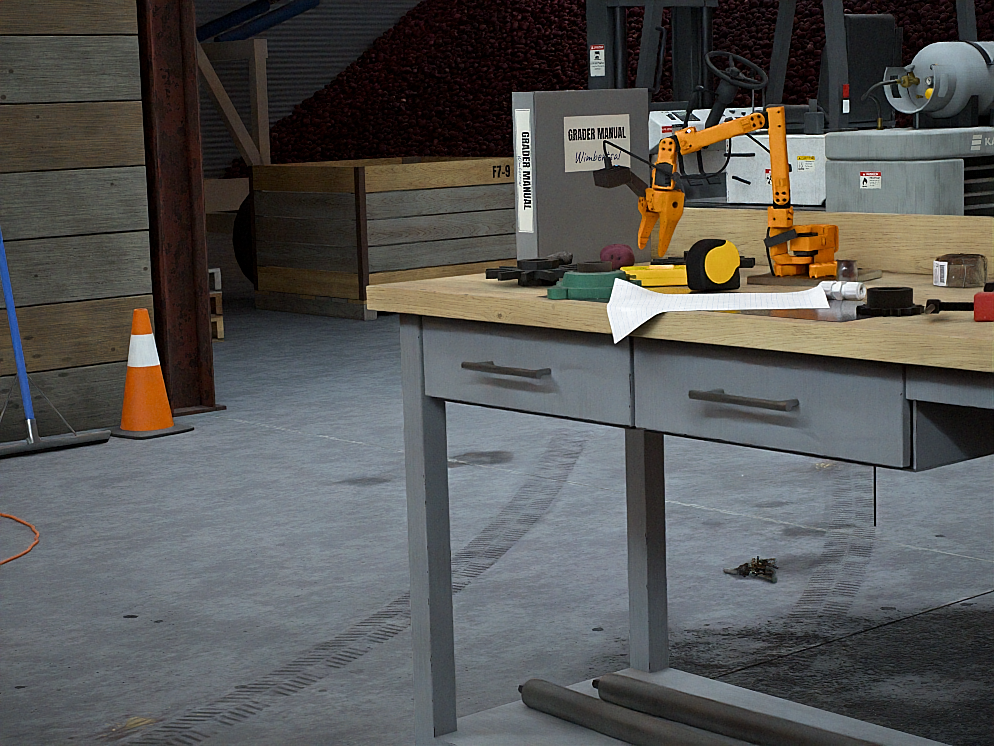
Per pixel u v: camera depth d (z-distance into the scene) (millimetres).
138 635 4472
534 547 5218
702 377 2616
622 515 5579
